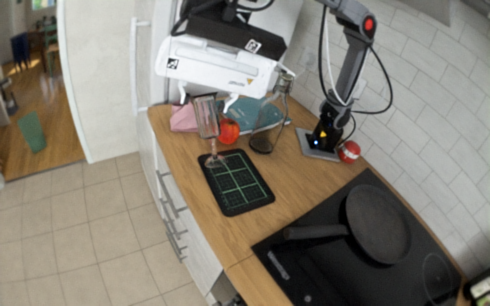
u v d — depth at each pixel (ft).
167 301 2.803
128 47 3.357
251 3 1.862
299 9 2.217
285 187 1.604
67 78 2.887
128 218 3.787
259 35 0.715
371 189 1.759
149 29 1.651
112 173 4.469
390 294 0.984
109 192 4.072
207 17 0.646
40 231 2.689
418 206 1.699
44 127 4.714
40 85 6.239
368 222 1.457
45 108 5.328
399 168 1.862
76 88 3.159
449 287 0.976
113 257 3.068
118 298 2.525
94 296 2.355
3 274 1.465
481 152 1.034
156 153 2.408
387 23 1.554
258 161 1.755
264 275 1.042
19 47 5.777
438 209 1.488
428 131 1.516
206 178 1.473
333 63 2.262
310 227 1.165
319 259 1.164
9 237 2.121
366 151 2.184
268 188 1.543
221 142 1.824
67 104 5.828
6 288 1.309
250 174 1.608
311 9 2.272
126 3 2.727
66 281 2.289
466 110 1.121
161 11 1.461
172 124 1.720
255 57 1.057
